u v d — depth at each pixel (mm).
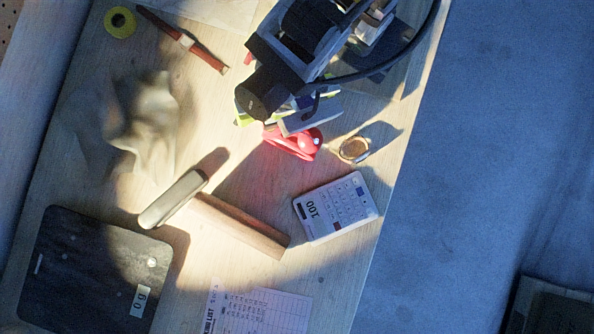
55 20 788
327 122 853
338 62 841
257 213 845
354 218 826
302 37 482
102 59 861
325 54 473
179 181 800
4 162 770
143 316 807
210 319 834
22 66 739
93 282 810
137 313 807
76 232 815
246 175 849
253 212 846
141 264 812
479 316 1700
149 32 863
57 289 810
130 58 861
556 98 1740
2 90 708
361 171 849
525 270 1707
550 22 1755
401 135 852
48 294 810
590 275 1705
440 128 1736
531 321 1570
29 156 841
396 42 833
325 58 488
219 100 856
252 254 842
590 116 1736
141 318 807
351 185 833
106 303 809
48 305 809
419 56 859
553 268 1707
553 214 1717
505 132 1734
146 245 813
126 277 811
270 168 850
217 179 849
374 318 1701
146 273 811
